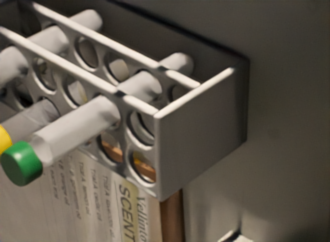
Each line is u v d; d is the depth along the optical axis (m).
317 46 0.375
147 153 0.392
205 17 0.419
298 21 0.376
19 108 0.461
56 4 0.490
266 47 0.398
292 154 0.418
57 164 0.588
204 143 0.408
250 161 0.444
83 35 0.437
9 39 0.435
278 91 0.405
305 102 0.396
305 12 0.371
